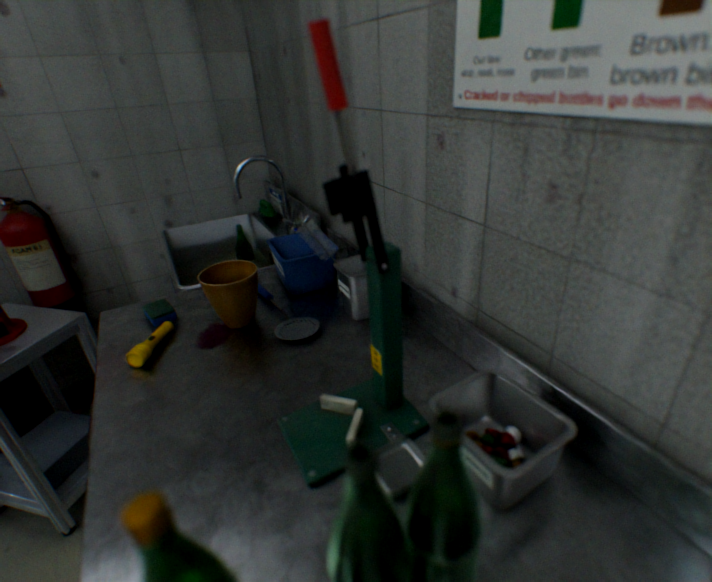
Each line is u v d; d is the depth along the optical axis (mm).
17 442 1303
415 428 755
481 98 736
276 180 2069
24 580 1379
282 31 1473
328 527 612
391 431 748
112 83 1692
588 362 692
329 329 1084
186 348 1037
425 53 840
